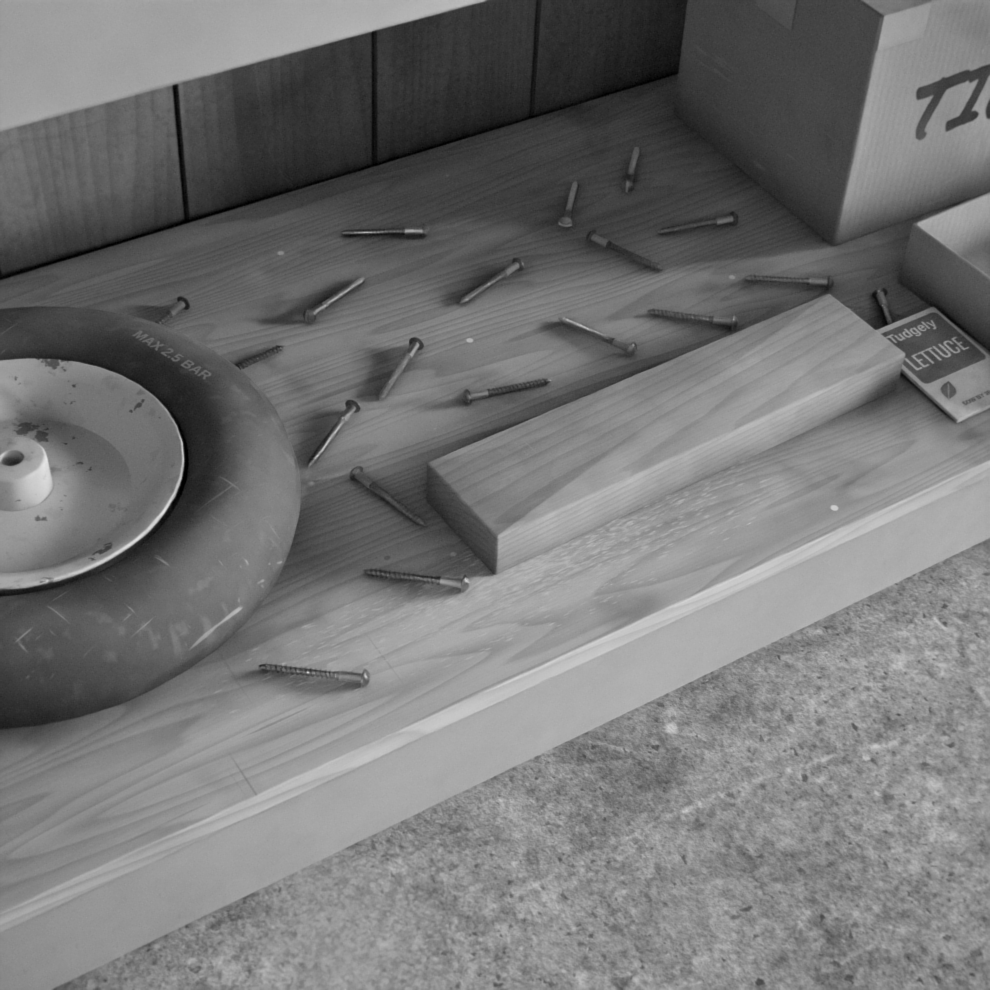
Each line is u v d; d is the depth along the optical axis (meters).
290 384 1.385
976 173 1.595
